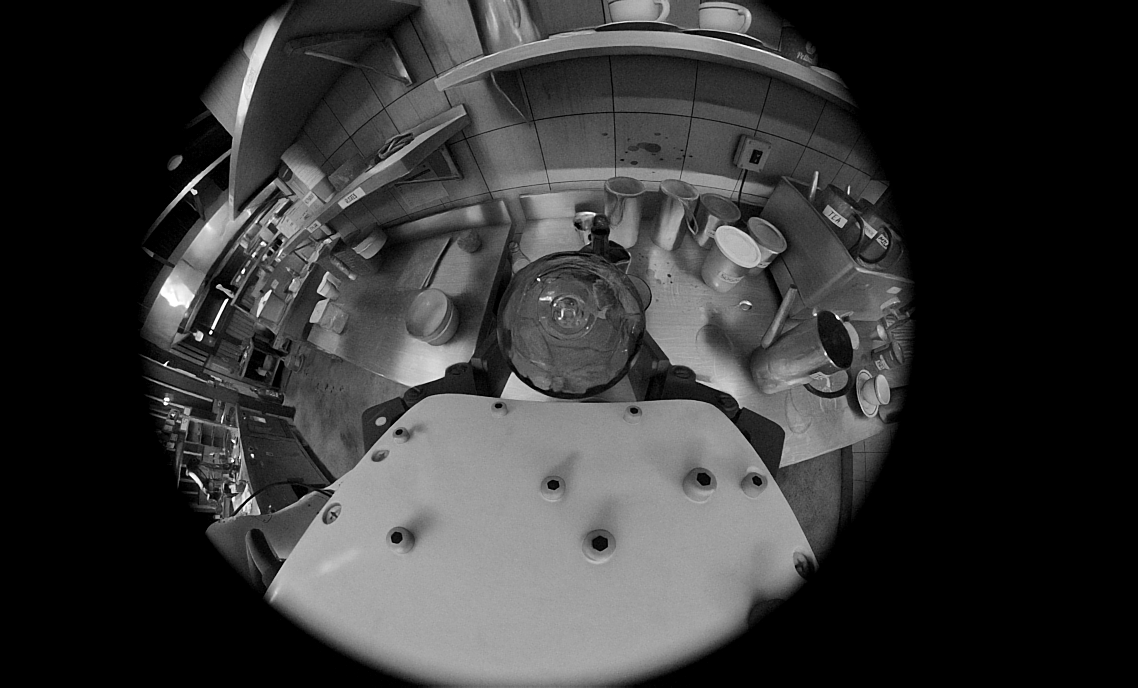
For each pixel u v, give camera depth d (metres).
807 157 0.169
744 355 0.303
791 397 0.213
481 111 0.377
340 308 0.788
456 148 0.480
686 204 0.347
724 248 0.304
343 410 1.525
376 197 0.652
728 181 0.366
